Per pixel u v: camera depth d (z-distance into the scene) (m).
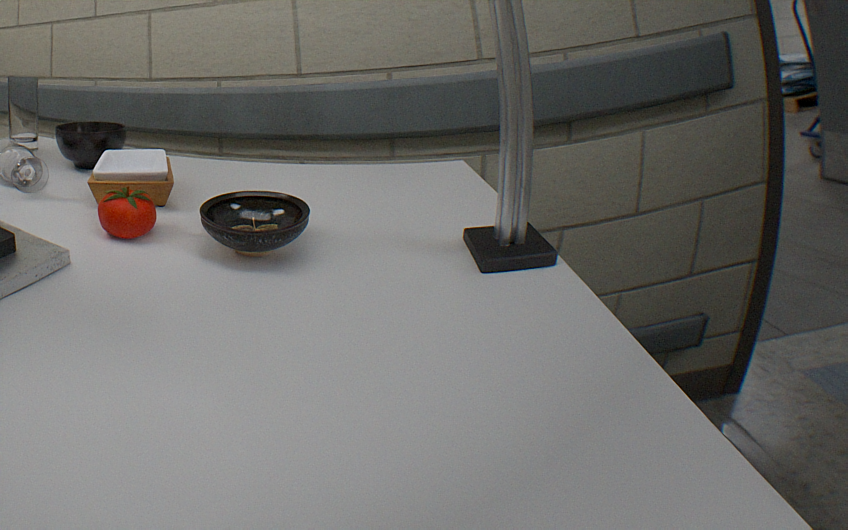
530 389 0.051
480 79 0.550
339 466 0.054
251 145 0.802
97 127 0.619
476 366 0.079
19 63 1.281
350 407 0.083
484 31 0.579
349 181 0.398
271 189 0.407
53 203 0.373
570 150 0.429
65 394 0.104
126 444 0.077
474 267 0.158
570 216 0.391
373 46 0.702
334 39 0.749
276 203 0.296
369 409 0.079
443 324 0.118
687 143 0.253
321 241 0.254
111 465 0.065
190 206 0.369
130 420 0.090
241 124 0.798
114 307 0.182
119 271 0.229
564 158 0.433
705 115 0.235
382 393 0.085
